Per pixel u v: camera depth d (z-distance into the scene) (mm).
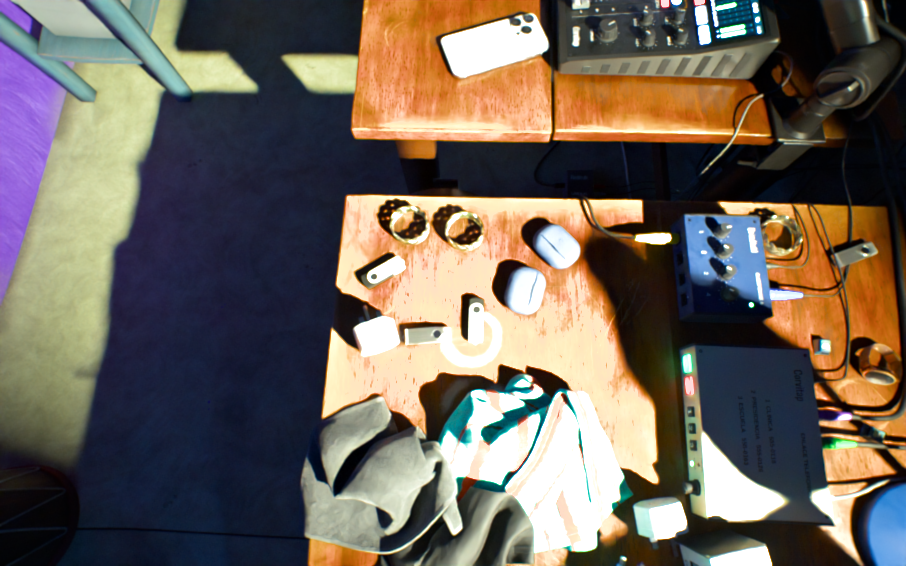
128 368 1347
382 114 690
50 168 1519
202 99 1580
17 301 1402
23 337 1373
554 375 590
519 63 711
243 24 1660
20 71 1462
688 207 647
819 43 694
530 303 591
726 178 948
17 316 1390
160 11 1682
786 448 522
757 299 567
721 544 490
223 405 1318
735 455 521
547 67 709
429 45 721
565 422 528
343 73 1600
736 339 600
